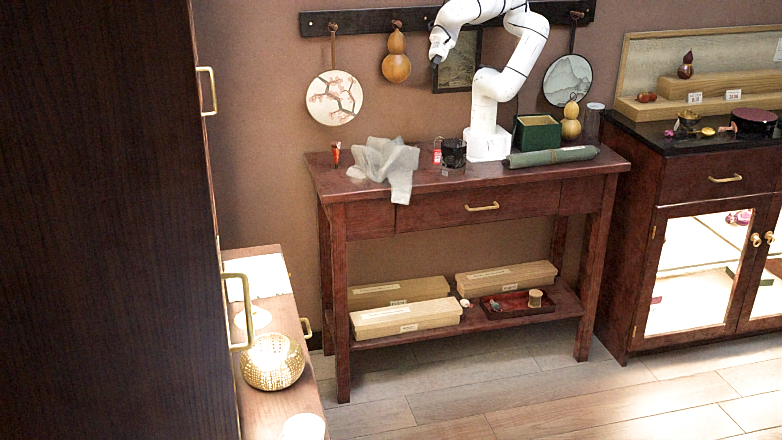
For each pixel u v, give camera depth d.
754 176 2.381
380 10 2.208
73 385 0.764
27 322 0.718
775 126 2.447
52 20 0.603
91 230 0.693
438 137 2.252
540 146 2.372
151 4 0.617
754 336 2.831
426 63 2.341
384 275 2.669
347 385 2.434
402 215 2.200
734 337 2.802
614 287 2.642
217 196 2.358
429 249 2.669
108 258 0.710
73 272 0.707
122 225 0.699
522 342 2.783
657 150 2.281
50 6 0.598
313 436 1.070
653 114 2.474
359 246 2.585
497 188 2.246
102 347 0.753
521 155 2.239
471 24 2.277
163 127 0.667
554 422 2.397
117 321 0.744
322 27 2.185
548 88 2.441
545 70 2.464
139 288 0.734
